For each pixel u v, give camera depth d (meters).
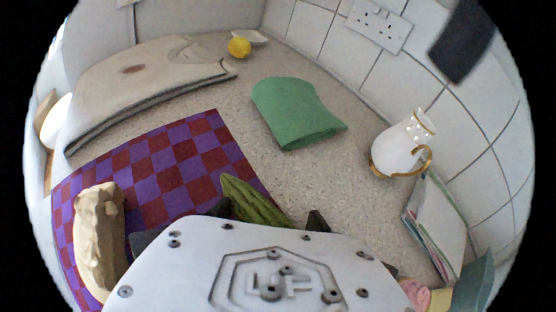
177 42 0.351
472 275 0.114
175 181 0.170
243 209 0.141
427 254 0.179
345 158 0.250
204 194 0.171
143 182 0.157
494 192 0.156
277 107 0.228
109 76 0.226
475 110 0.170
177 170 0.177
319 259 0.059
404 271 0.163
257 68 0.347
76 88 0.181
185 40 0.365
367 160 0.260
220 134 0.220
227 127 0.231
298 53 0.461
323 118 0.244
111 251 0.087
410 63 0.250
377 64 0.310
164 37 0.337
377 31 0.263
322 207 0.195
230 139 0.219
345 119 0.309
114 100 0.189
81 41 0.151
